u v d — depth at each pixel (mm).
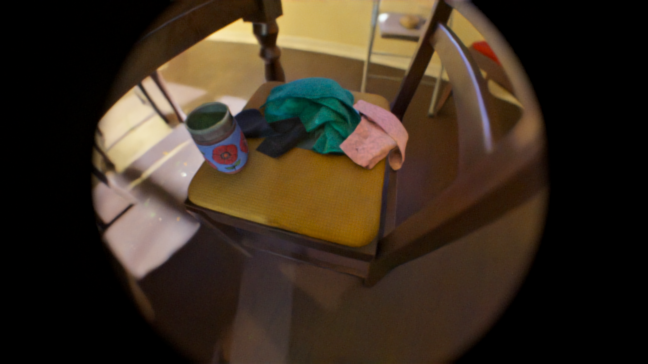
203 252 760
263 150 427
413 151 1035
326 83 463
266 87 569
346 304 658
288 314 642
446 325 601
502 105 1280
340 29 1508
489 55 767
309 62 1586
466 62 249
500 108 1259
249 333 607
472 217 155
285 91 473
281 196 367
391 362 551
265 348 583
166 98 1045
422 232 209
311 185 379
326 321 629
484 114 184
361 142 425
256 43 1854
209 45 1906
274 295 677
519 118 1206
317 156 418
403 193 897
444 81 1428
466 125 213
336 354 573
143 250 756
